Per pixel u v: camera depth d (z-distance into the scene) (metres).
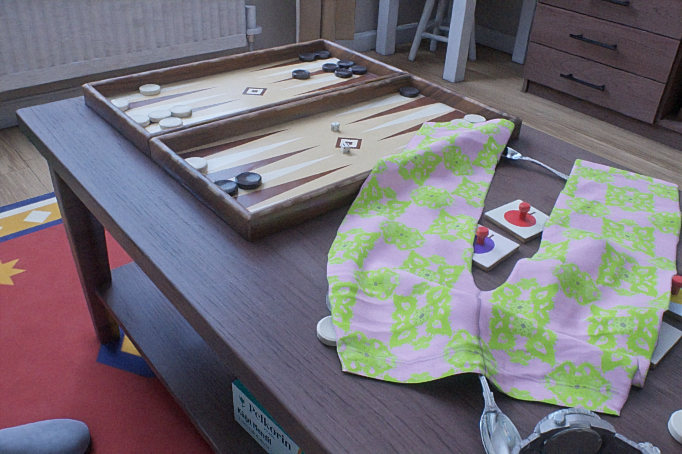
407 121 0.873
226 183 0.681
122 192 0.677
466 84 2.350
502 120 0.828
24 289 1.184
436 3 2.824
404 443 0.416
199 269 0.567
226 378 0.849
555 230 0.640
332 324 0.504
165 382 0.838
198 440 0.915
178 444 0.906
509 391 0.454
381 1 2.509
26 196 1.490
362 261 0.578
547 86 2.237
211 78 0.981
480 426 0.411
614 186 0.748
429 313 0.499
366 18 2.585
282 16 2.304
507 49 2.739
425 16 2.467
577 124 2.072
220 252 0.592
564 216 0.677
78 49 1.747
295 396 0.446
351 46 2.586
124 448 0.895
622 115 2.050
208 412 0.797
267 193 0.680
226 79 0.981
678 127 1.906
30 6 1.613
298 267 0.578
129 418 0.941
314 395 0.448
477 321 0.484
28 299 1.160
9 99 1.798
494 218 0.659
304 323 0.513
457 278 0.573
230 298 0.535
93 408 0.953
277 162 0.744
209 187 0.641
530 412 0.444
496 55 2.700
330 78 1.009
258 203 0.661
